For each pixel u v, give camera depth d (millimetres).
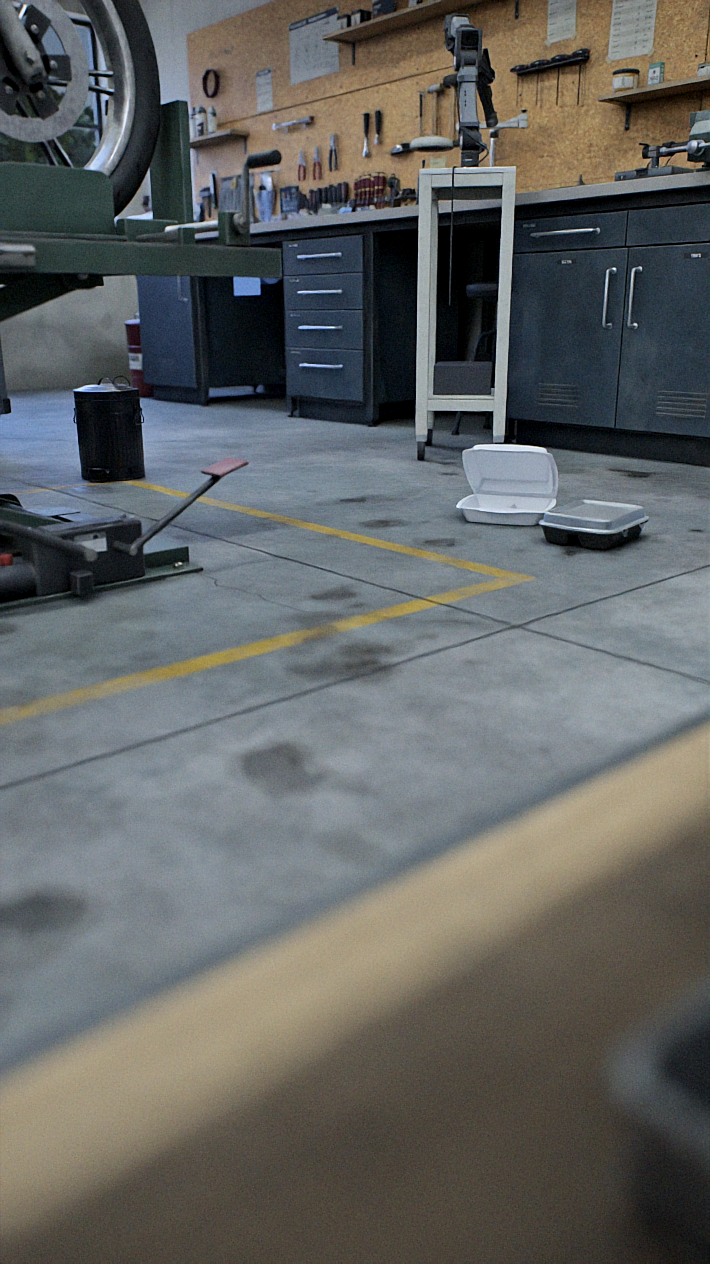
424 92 4798
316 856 946
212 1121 310
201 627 1634
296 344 4685
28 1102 317
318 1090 322
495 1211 278
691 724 648
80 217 1933
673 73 3849
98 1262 264
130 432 3035
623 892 430
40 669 1446
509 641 1556
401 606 1744
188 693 1352
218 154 6136
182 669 1443
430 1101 317
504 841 471
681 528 2351
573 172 4273
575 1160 295
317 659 1481
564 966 382
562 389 3586
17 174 1836
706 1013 290
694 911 416
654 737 628
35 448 3799
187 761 1147
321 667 1447
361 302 4287
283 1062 334
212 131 5960
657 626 1626
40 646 1545
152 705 1311
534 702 1314
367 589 1852
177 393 5690
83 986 766
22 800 1058
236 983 373
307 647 1534
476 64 3273
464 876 442
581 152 4224
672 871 446
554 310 3540
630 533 2197
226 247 1835
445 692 1350
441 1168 292
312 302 4533
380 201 5138
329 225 4313
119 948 811
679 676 1404
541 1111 313
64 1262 264
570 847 466
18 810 1037
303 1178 289
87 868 928
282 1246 268
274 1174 290
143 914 856
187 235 1847
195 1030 349
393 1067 331
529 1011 357
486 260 4688
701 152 2878
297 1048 340
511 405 3780
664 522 2418
